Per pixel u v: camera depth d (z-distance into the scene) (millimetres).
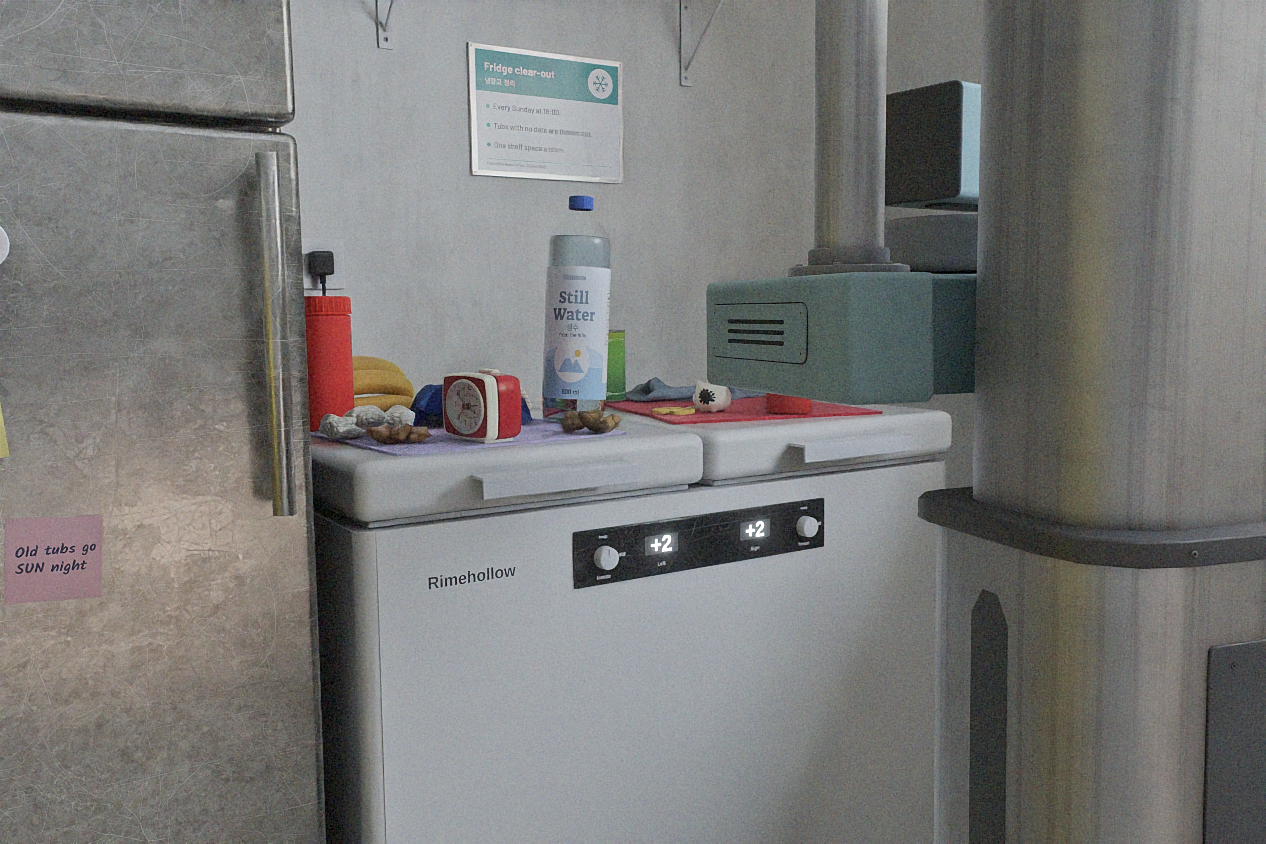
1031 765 683
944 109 882
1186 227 641
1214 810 653
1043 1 679
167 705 1048
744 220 2280
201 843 1075
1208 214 645
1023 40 697
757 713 1470
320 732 1134
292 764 1118
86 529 997
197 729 1064
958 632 746
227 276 1047
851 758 1573
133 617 1025
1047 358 688
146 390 1016
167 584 1039
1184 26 628
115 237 993
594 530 1305
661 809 1395
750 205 2285
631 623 1348
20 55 944
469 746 1240
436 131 1900
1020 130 703
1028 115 695
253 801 1099
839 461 1512
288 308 1080
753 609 1453
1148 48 632
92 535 1000
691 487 1418
